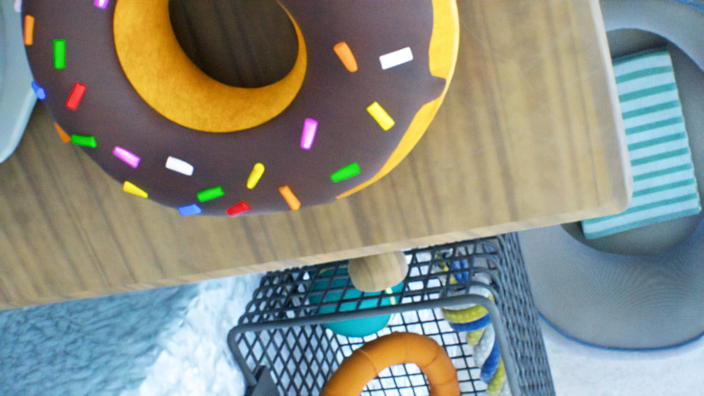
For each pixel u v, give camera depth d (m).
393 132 0.159
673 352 0.940
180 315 0.452
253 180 0.166
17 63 0.199
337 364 0.636
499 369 0.583
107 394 0.396
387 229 0.211
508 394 0.590
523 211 0.199
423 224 0.208
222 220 0.223
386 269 0.300
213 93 0.179
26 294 0.260
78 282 0.250
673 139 0.925
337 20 0.146
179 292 0.478
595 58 0.176
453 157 0.196
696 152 0.941
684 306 0.926
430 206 0.204
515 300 0.502
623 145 0.191
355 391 0.541
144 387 0.399
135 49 0.167
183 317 0.449
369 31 0.146
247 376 0.491
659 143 0.932
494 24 0.176
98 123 0.167
